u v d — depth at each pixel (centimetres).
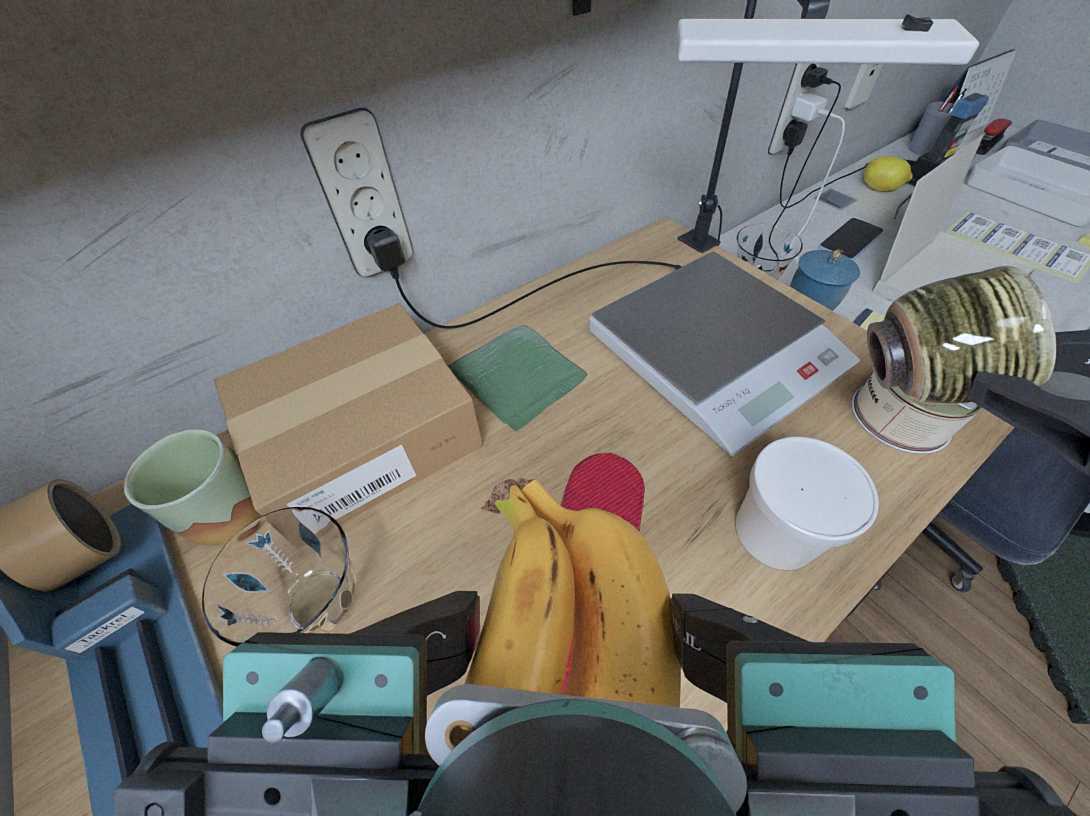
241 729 10.0
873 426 55.7
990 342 30.3
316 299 57.8
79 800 37.3
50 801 37.3
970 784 9.0
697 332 62.0
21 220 38.4
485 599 45.8
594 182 73.6
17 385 45.0
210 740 9.8
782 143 96.9
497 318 70.8
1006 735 106.6
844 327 67.5
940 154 108.2
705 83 74.9
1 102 34.1
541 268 78.2
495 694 8.8
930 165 109.7
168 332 50.1
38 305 42.3
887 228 103.2
